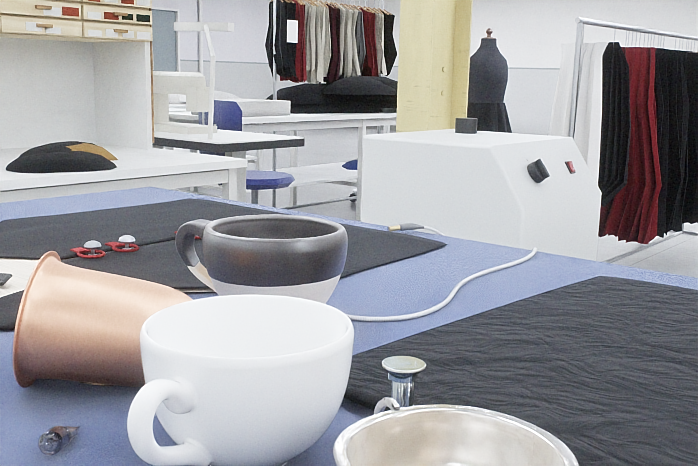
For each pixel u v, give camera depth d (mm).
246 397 348
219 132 4171
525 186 1601
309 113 5952
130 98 3513
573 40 13757
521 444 335
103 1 3191
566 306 654
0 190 2441
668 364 522
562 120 4000
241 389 346
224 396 347
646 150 4247
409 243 911
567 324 605
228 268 569
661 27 12830
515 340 566
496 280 770
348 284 742
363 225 1034
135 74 3469
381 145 1746
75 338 457
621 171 4190
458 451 351
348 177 6061
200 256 821
